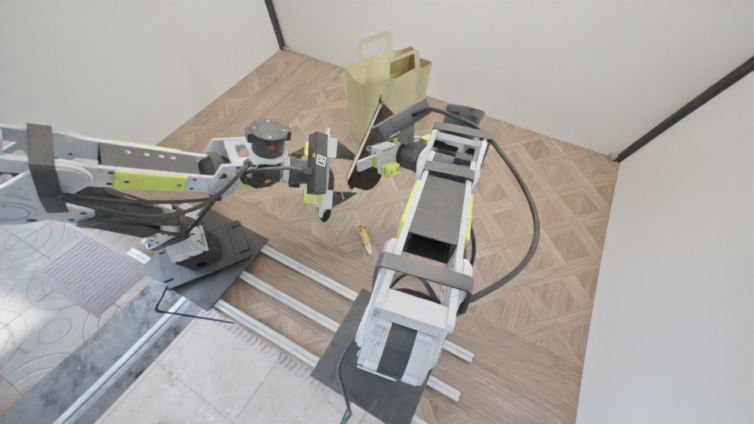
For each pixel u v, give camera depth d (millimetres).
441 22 828
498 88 912
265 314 671
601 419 528
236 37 1007
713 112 660
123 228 474
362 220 800
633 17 645
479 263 740
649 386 476
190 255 626
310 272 706
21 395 1193
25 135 360
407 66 845
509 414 580
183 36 860
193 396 1181
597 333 632
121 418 1150
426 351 246
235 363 1240
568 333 657
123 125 828
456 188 343
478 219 805
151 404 1170
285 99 1049
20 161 332
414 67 800
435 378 592
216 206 817
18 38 614
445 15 808
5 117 645
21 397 1190
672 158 697
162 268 687
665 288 533
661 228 613
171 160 451
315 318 649
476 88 948
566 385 607
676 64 678
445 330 210
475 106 1008
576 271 732
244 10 990
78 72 704
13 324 1322
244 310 675
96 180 387
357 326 636
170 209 566
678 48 655
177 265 692
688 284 498
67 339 1289
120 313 1340
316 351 633
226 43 985
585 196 848
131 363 1238
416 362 245
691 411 411
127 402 1174
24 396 1191
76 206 412
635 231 682
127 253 722
